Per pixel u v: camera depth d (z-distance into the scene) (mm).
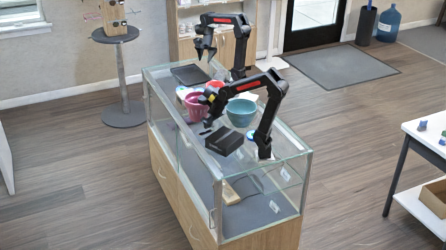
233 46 4489
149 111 2819
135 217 2907
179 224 2855
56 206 2992
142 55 4445
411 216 2927
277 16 4925
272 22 4706
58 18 3900
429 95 4363
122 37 3480
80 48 4127
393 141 3675
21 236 2761
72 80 4256
